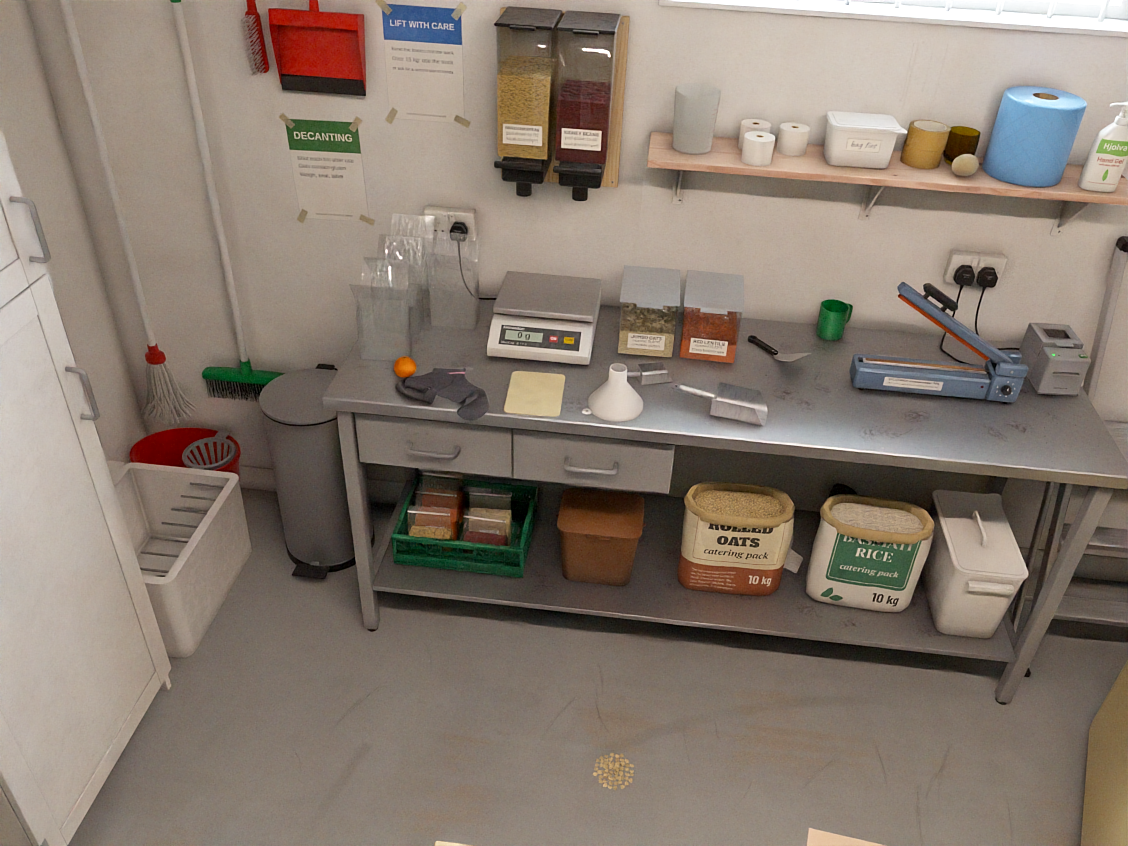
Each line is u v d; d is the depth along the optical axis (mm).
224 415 3266
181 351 3129
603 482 2472
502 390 2423
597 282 2703
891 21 2310
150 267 2955
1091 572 3216
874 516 2685
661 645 2907
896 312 2756
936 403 2457
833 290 2738
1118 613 2798
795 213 2618
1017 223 2564
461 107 2551
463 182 2675
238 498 2999
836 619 2758
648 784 2512
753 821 2437
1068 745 2669
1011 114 2257
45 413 1989
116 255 2943
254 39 2468
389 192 2718
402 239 2800
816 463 3100
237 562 3046
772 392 2468
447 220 2709
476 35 2440
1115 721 2424
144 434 3345
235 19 2485
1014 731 2700
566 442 2410
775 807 2472
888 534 2589
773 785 2525
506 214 2717
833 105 2440
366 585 2784
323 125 2624
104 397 3073
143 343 3127
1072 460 2277
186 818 2379
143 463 3027
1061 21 2313
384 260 2847
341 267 2878
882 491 3136
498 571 2836
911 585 2714
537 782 2503
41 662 2060
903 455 2268
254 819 2385
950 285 2689
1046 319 2716
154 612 2674
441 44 2462
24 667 2002
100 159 2655
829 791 2517
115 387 3132
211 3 2468
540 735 2623
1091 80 2336
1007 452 2293
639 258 2749
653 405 2396
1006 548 2647
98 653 2284
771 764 2578
